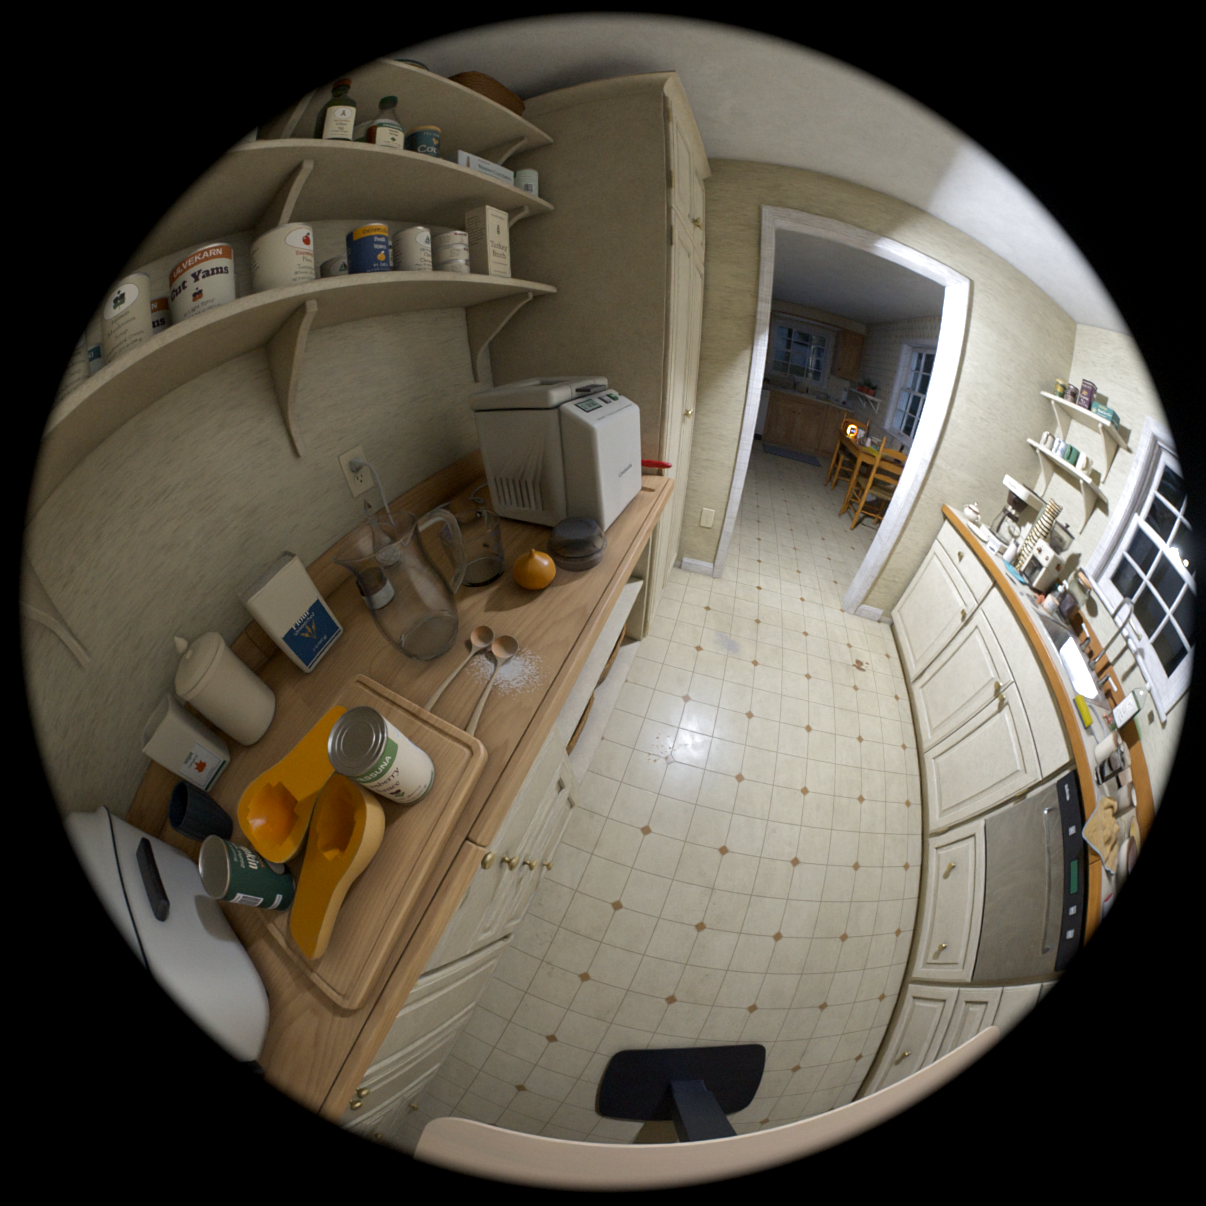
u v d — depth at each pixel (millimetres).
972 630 825
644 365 744
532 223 493
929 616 1175
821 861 820
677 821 1022
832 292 1908
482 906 398
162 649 202
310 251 142
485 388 894
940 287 690
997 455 737
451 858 267
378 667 454
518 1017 451
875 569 1499
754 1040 322
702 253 785
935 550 1178
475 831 294
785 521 2570
